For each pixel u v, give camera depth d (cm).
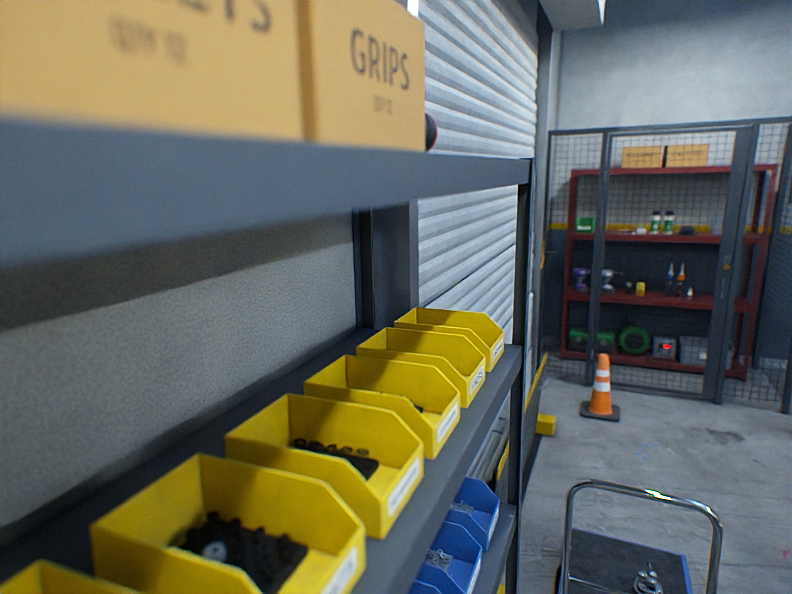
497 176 87.6
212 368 92.2
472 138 225.0
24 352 63.0
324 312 126.4
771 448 348.9
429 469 75.3
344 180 39.4
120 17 30.4
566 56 490.6
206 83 36.3
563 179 513.8
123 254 74.1
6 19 25.5
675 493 301.5
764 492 302.8
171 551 47.2
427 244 178.3
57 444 67.6
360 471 71.9
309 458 62.9
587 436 364.8
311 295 120.4
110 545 50.4
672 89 464.4
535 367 416.0
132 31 31.1
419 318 129.8
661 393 432.7
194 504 63.3
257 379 104.2
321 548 58.7
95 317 70.9
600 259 421.9
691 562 250.1
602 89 484.9
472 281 232.6
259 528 60.3
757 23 433.8
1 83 25.4
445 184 62.1
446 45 183.7
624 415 395.1
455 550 118.2
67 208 20.0
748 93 445.1
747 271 471.3
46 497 67.0
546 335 553.0
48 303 65.1
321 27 49.4
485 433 93.8
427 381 90.9
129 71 31.1
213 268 90.5
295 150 33.3
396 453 74.4
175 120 34.2
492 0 244.0
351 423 76.3
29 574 46.0
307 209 35.0
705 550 257.8
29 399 64.0
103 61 29.7
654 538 265.6
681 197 478.9
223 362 94.7
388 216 144.8
